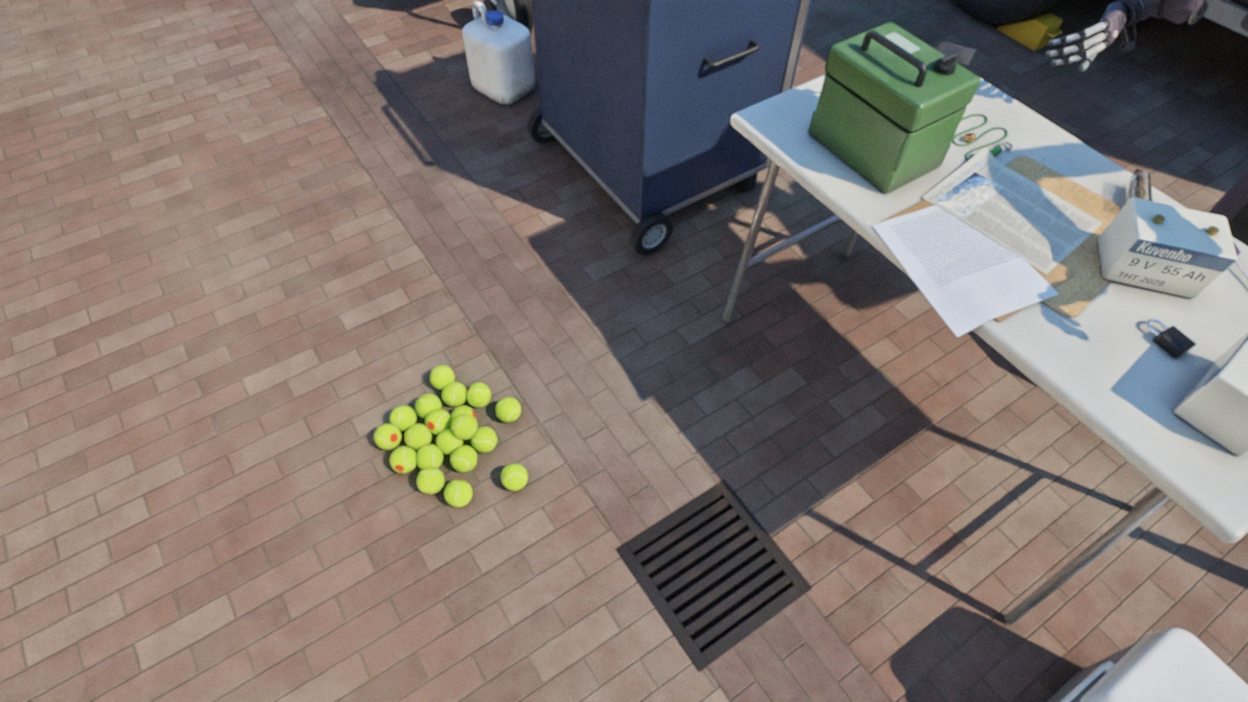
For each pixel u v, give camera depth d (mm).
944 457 1953
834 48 1428
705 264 2350
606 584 1737
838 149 1541
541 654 1642
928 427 2007
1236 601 1739
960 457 1954
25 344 2120
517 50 2686
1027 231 1425
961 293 1334
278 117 2756
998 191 1494
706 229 2444
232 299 2232
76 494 1849
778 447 1962
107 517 1814
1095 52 1556
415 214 2460
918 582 1753
